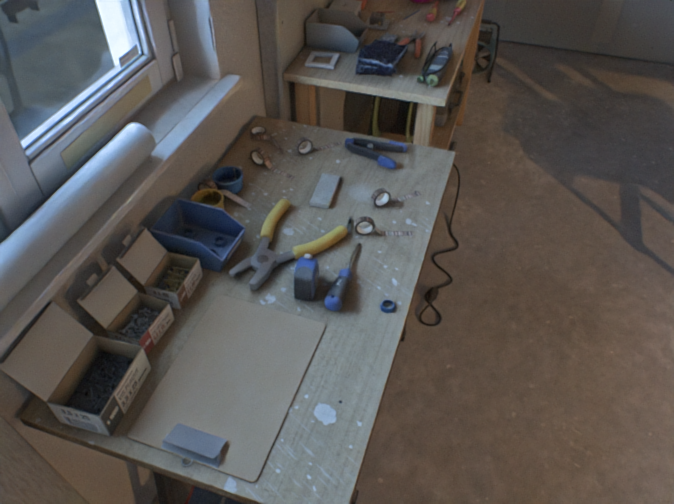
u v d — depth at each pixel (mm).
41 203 1030
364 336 1044
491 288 2138
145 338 993
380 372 989
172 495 1320
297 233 1241
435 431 1726
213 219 1210
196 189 1372
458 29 1753
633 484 1608
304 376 983
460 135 2871
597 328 2004
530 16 3477
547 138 2854
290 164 1421
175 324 1063
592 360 1908
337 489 844
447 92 1478
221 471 861
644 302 2089
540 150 2779
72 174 1091
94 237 968
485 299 2100
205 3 1237
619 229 2373
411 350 1938
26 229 881
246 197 1328
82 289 1037
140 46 1208
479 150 2778
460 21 1796
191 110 1259
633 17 3299
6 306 858
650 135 2876
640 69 3381
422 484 1610
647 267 2216
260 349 1019
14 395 927
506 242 2316
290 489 844
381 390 963
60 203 928
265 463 872
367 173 1394
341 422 921
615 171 2659
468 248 2291
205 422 918
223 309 1085
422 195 1334
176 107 1268
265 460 874
